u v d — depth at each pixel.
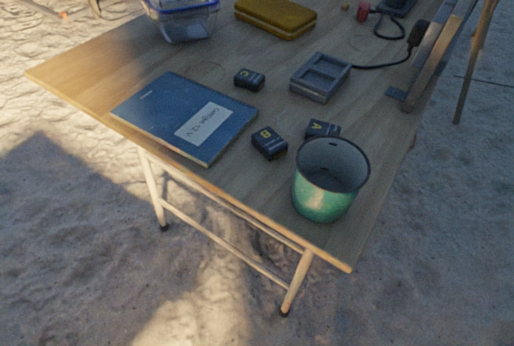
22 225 1.181
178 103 0.520
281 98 0.555
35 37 2.075
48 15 2.257
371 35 0.718
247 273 1.090
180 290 1.045
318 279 1.085
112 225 1.194
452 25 0.419
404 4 0.780
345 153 0.392
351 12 0.794
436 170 1.430
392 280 1.091
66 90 0.550
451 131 1.607
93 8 2.199
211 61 0.625
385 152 0.477
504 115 1.706
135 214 1.228
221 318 0.993
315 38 0.701
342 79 0.573
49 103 1.644
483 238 1.210
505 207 1.309
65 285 1.043
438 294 1.065
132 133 0.486
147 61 0.618
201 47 0.659
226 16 0.757
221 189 0.422
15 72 1.813
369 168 0.350
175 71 0.599
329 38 0.703
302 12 0.711
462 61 2.058
